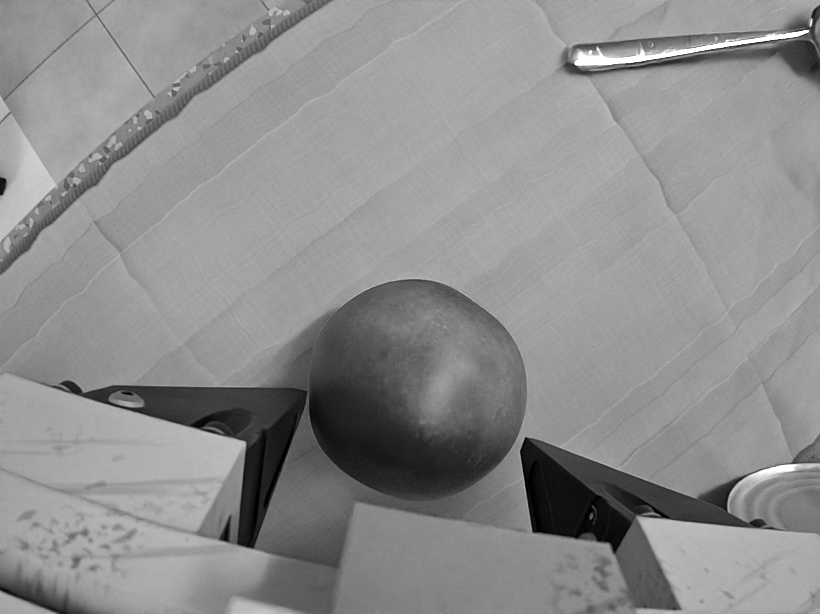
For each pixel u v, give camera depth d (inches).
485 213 6.00
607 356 6.35
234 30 38.12
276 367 6.08
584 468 4.45
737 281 6.34
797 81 6.02
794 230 6.32
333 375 4.46
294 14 5.52
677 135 6.01
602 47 5.71
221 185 5.74
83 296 5.79
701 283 6.31
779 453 6.79
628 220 6.12
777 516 5.70
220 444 2.78
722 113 6.01
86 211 5.63
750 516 5.85
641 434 6.54
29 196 38.61
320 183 5.82
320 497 6.32
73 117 38.02
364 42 5.62
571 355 6.31
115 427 2.65
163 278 5.83
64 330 5.82
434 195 5.93
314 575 2.05
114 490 2.23
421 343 4.31
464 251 6.04
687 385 6.49
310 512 6.34
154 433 2.70
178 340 5.91
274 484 4.36
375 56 5.66
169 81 38.31
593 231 6.11
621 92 5.90
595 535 3.48
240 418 3.74
